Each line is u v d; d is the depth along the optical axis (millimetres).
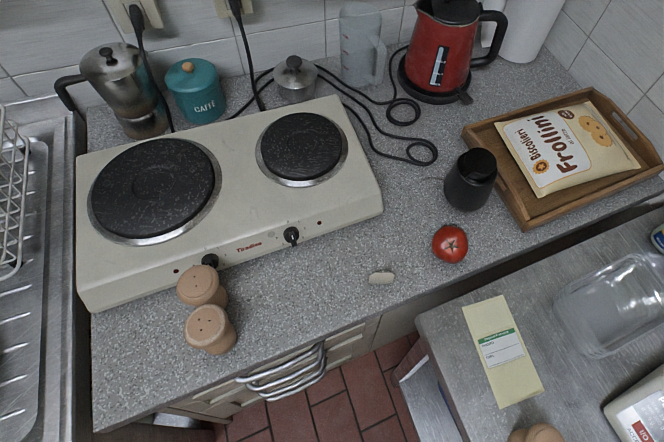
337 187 756
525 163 863
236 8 757
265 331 663
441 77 935
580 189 880
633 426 624
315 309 691
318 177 760
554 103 996
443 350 693
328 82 987
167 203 683
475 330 717
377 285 725
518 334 721
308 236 735
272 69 991
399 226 795
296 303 693
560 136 869
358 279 727
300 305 692
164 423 1128
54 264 688
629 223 877
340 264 739
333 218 742
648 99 938
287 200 730
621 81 991
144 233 651
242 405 1162
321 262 738
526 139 874
